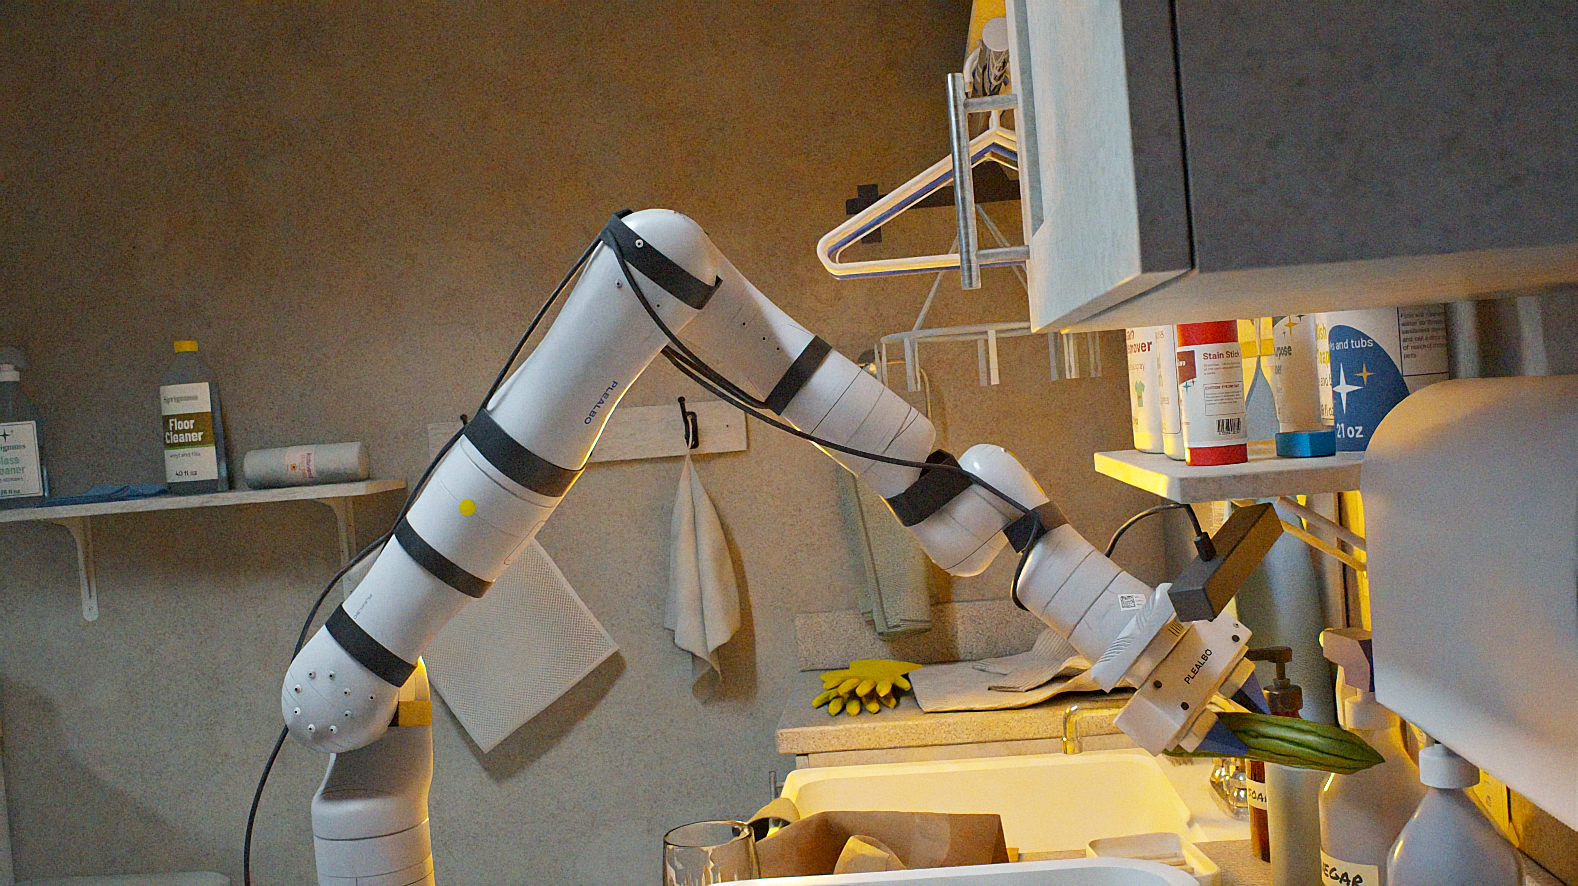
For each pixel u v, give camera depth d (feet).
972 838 4.188
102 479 8.554
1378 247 1.594
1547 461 1.976
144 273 8.501
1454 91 1.583
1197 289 1.892
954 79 2.987
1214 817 5.410
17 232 8.561
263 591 8.489
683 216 3.634
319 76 8.384
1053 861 3.071
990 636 8.060
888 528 7.918
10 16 8.532
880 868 3.818
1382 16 1.588
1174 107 1.616
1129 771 6.419
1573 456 1.905
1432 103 1.586
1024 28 2.906
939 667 7.715
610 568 8.315
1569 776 1.929
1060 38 2.389
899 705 7.043
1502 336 3.222
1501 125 1.580
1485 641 2.199
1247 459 3.454
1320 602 4.845
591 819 8.361
